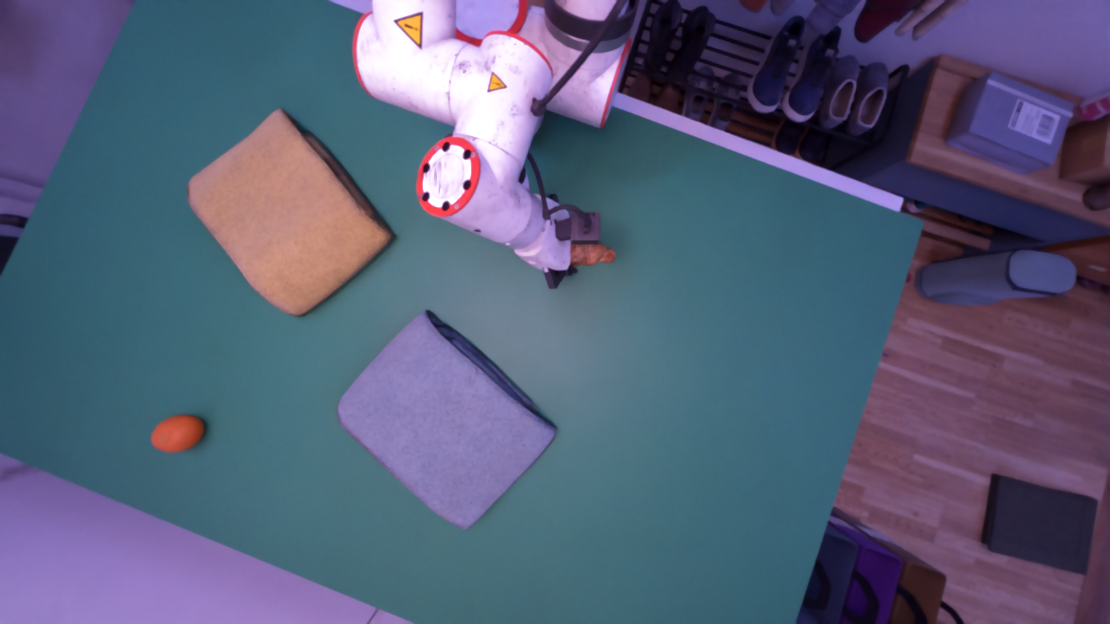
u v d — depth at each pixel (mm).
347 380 616
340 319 623
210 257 630
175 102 648
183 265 629
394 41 309
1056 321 1512
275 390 615
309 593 685
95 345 620
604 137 644
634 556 598
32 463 607
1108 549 1447
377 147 643
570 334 622
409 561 597
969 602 1438
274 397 614
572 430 611
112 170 640
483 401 558
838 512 1379
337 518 601
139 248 631
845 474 1470
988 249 1441
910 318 1512
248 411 613
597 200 637
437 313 624
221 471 606
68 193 637
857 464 1473
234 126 645
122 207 635
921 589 1111
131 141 643
